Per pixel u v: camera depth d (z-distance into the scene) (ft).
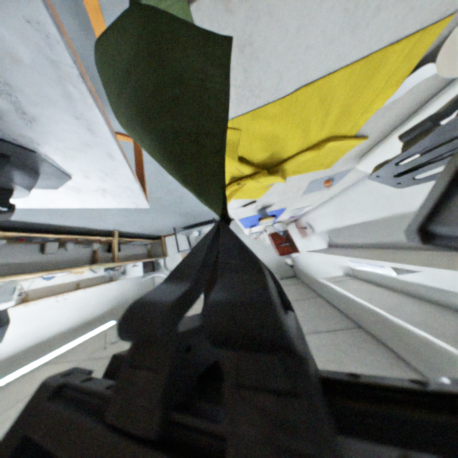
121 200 1.430
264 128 0.638
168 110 0.309
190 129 0.304
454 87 0.578
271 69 0.430
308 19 0.345
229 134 0.623
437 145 0.328
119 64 0.327
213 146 0.295
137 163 1.879
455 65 0.435
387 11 0.361
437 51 0.479
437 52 0.482
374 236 1.873
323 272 4.096
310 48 0.400
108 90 0.389
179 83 0.299
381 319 2.435
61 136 0.701
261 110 0.550
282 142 0.755
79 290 5.832
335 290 3.799
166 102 0.308
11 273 4.719
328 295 4.477
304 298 5.312
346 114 0.659
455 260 0.953
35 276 4.496
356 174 1.504
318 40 0.387
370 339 2.841
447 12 0.387
